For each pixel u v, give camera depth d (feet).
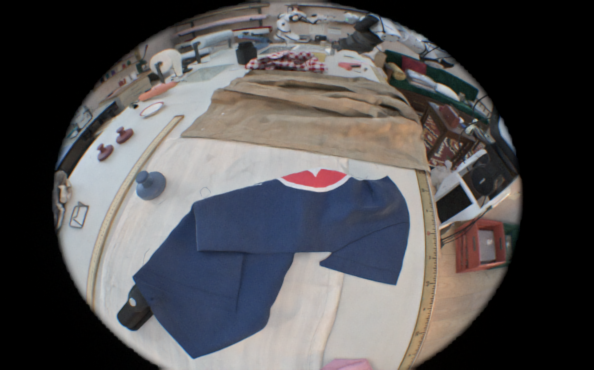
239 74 2.142
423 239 0.921
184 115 1.607
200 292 0.793
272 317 0.748
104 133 1.692
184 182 1.156
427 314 0.677
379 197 0.972
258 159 1.233
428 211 1.005
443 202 1.631
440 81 5.833
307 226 0.925
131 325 0.588
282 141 1.305
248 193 1.044
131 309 0.624
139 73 4.914
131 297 0.648
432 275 0.797
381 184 1.021
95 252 0.845
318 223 0.962
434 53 1.068
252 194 1.044
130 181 1.153
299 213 0.954
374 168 1.186
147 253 0.902
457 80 5.168
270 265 0.851
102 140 1.598
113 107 3.820
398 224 0.966
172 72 4.374
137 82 4.390
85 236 0.931
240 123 1.427
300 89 1.763
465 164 1.287
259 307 0.734
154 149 1.337
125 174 1.234
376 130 1.267
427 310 0.691
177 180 1.167
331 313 0.749
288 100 1.421
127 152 1.383
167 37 5.114
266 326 0.722
